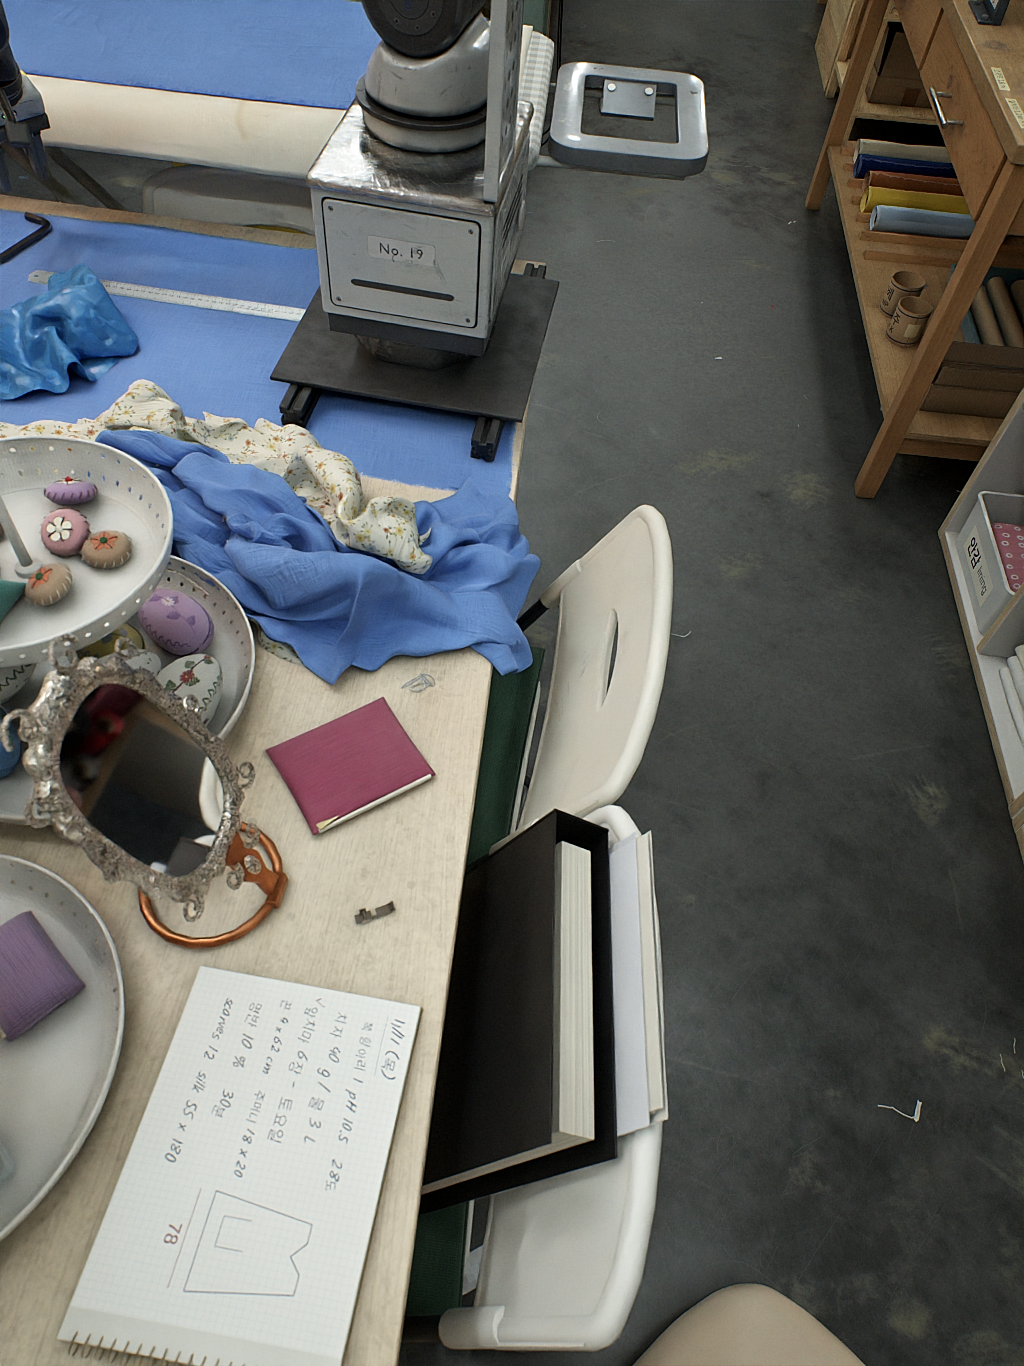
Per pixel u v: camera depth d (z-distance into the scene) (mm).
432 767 916
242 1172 690
